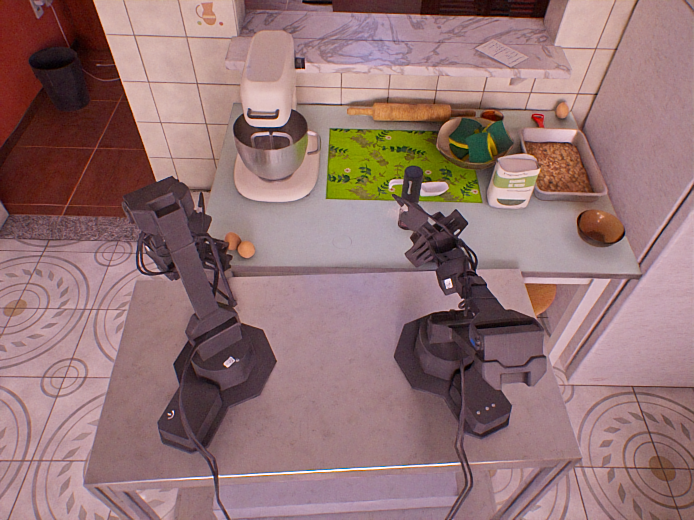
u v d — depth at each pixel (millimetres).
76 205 2542
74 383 1955
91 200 2565
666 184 1383
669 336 1701
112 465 1011
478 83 1786
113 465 1011
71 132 2893
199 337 1034
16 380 1957
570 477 1791
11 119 2775
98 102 3077
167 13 1609
